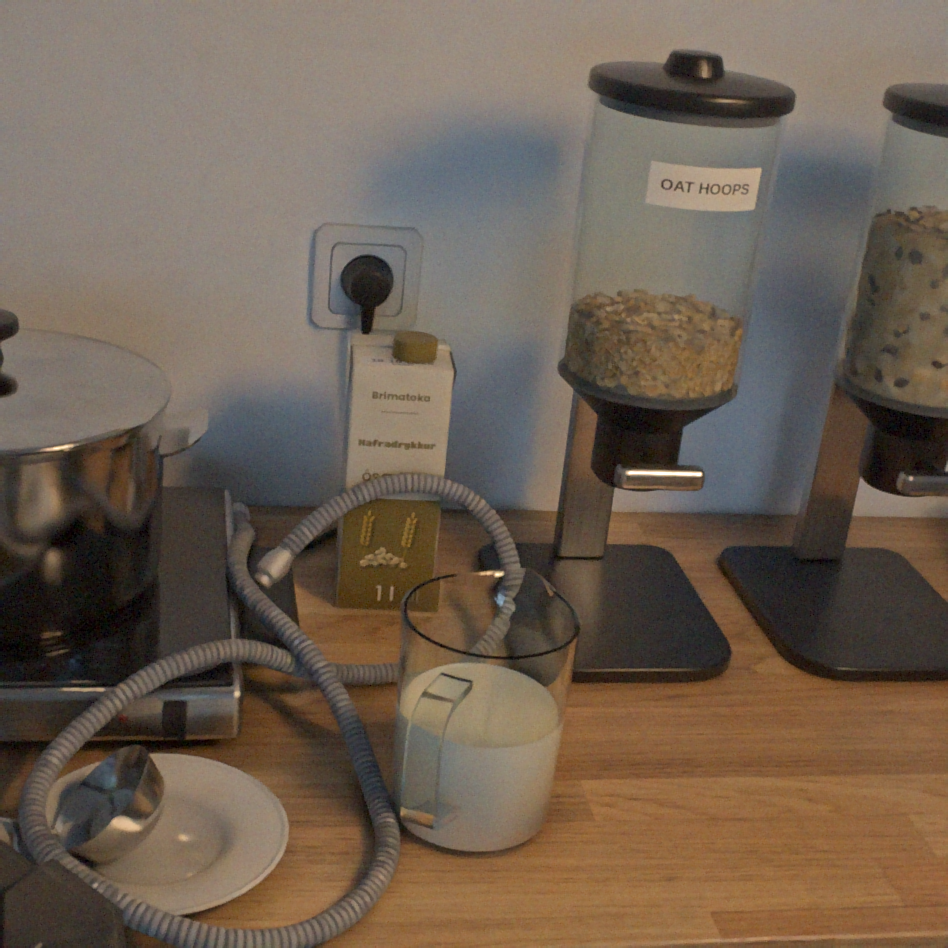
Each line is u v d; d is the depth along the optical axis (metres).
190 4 1.087
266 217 1.160
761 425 1.305
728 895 0.842
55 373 0.938
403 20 1.116
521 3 1.124
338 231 1.165
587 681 1.038
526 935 0.795
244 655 0.921
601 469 1.041
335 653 1.045
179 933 0.737
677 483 0.996
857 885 0.861
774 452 1.318
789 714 1.027
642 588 1.155
